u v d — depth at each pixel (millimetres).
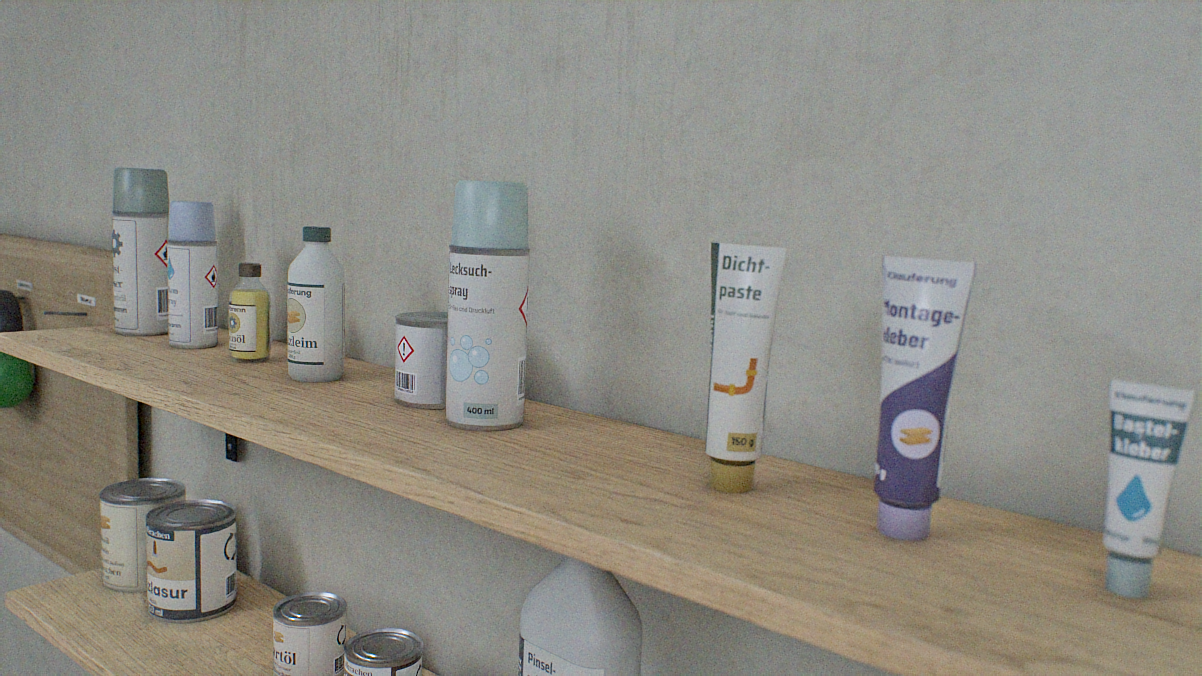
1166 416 494
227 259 1288
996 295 656
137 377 943
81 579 1251
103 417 1478
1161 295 593
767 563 532
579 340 900
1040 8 624
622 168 852
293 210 1181
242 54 1227
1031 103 632
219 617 1161
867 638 460
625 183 851
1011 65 639
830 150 725
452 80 983
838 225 726
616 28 844
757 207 769
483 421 793
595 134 869
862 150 709
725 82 779
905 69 684
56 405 1589
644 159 836
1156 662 434
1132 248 601
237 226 1266
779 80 748
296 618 997
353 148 1096
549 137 904
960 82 660
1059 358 634
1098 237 613
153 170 1171
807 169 738
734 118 776
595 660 727
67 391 1557
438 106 999
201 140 1307
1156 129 588
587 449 754
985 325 662
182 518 1157
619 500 630
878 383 715
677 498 640
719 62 781
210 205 1111
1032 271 640
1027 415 649
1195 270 581
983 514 637
